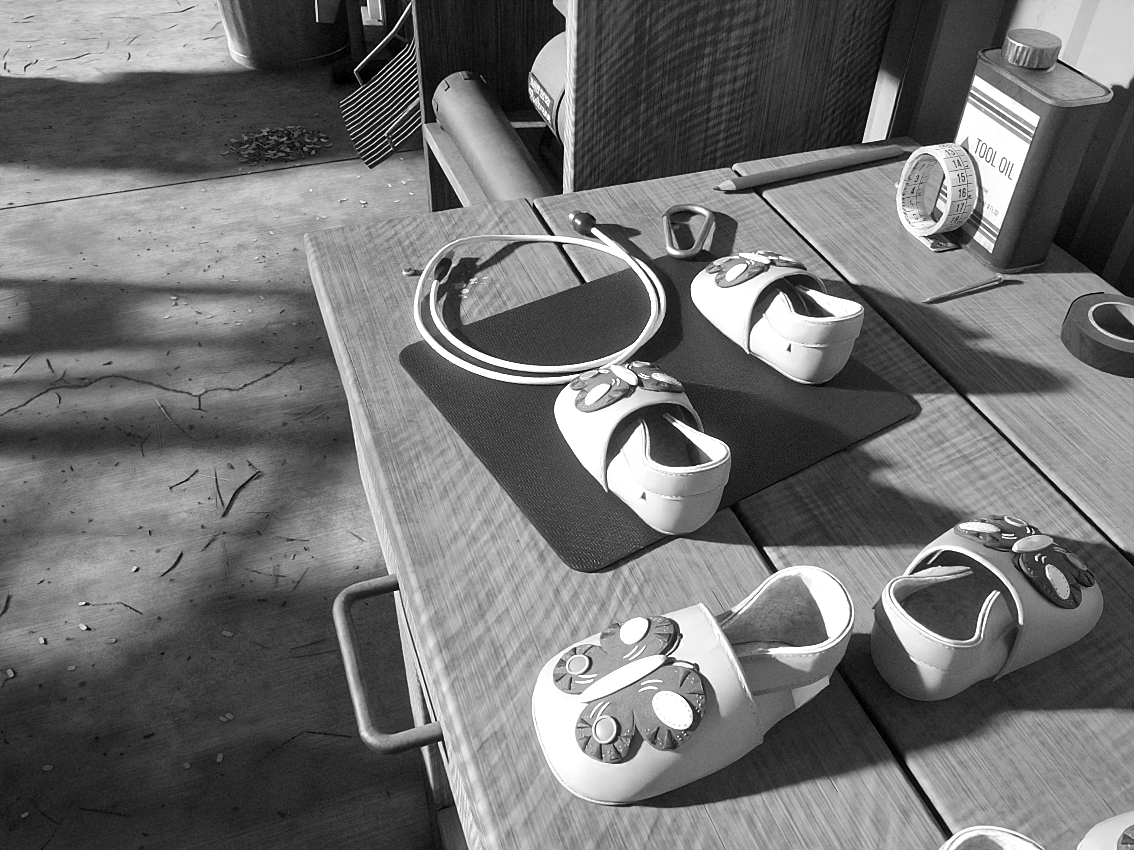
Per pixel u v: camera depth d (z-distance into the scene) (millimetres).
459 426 537
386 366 578
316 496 1668
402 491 503
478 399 554
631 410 480
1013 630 415
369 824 1244
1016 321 623
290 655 1430
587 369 575
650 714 373
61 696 1373
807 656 382
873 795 384
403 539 479
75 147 2597
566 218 709
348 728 1344
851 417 548
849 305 554
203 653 1430
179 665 1414
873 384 570
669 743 369
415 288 639
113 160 2547
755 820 376
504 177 1102
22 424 1790
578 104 766
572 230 696
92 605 1490
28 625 1461
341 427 1799
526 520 489
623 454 483
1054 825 377
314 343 1984
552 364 579
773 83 815
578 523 486
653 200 730
